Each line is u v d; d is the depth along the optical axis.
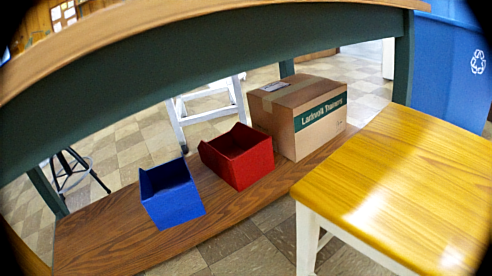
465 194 0.240
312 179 0.352
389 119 0.459
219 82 2.157
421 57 1.042
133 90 0.248
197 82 0.290
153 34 0.234
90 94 0.219
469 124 0.887
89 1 1.919
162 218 0.603
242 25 0.289
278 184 0.719
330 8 0.355
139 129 1.760
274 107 0.753
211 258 0.743
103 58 0.212
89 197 1.109
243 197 0.696
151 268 0.718
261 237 0.793
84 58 0.199
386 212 0.268
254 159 0.705
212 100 1.985
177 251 0.562
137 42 0.228
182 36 0.254
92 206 0.740
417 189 0.284
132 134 1.706
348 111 1.461
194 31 0.259
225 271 0.693
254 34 0.304
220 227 0.612
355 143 0.409
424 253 0.198
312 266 0.463
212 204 0.689
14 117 0.163
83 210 0.724
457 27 0.627
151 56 0.244
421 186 0.286
